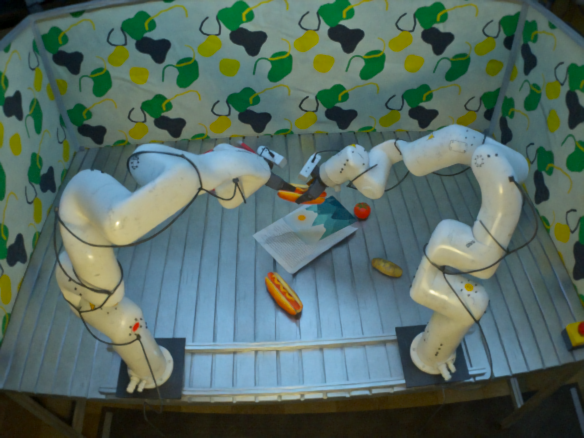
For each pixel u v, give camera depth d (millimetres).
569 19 2133
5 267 1206
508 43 1482
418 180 1590
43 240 1422
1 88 1173
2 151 1202
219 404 1064
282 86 1624
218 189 977
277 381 1084
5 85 1195
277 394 1051
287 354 1135
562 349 1092
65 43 1406
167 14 1374
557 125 1291
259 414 1762
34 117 1402
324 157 1687
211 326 1195
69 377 1076
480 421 1682
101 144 1772
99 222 651
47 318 1205
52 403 1759
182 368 1080
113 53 1464
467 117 1752
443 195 1534
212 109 1685
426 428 1684
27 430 1654
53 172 1562
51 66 1468
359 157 1066
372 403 1782
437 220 1451
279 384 1089
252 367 1110
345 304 1237
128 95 1606
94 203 661
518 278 1274
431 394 1794
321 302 1244
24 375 1070
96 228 729
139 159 734
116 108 1645
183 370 1104
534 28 1334
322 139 1767
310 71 1580
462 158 898
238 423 1731
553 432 1599
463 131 880
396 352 1128
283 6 1383
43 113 1469
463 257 835
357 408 1770
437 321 945
